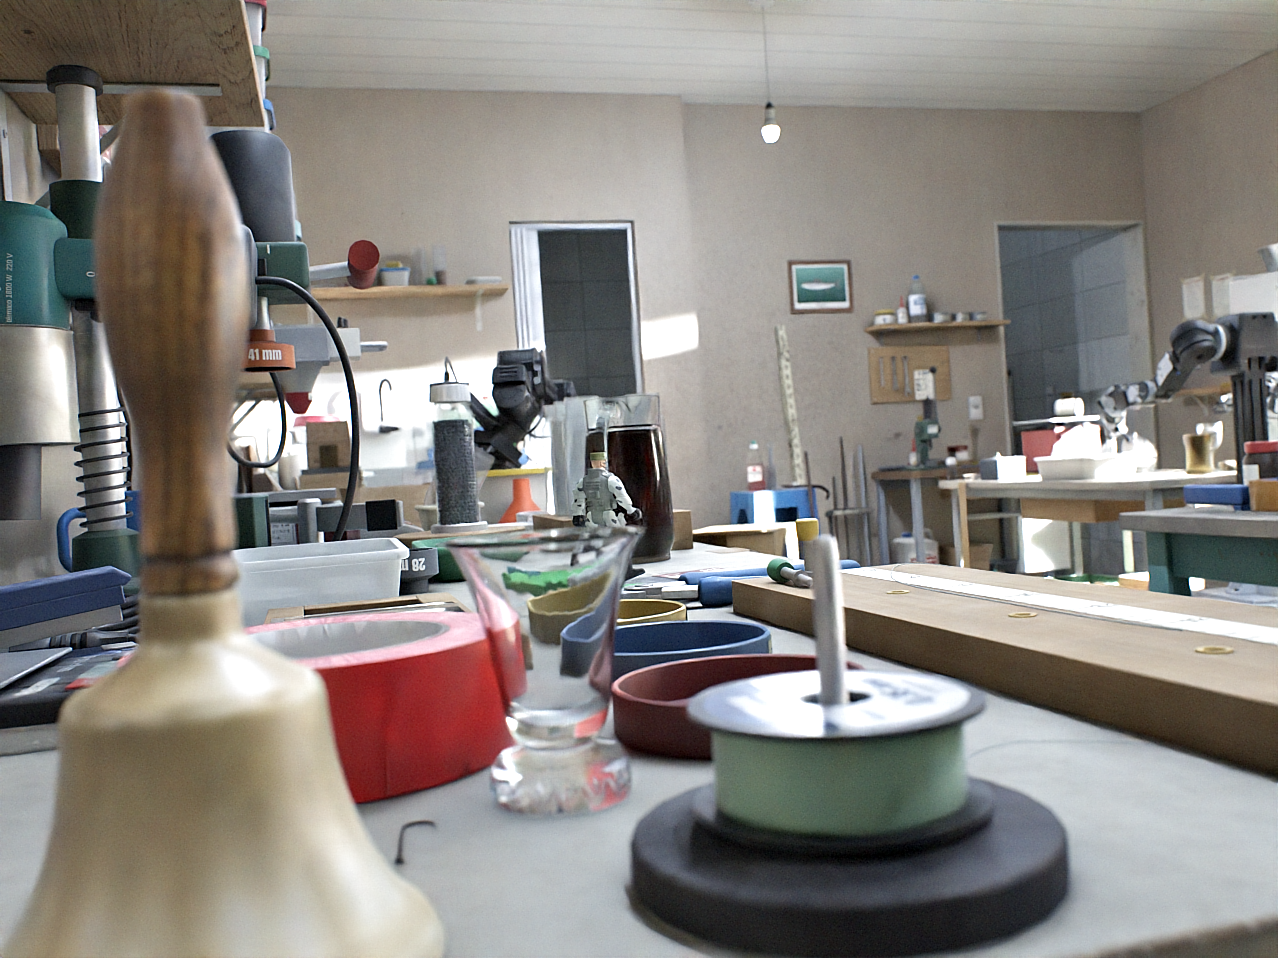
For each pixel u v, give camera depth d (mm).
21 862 283
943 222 6019
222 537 204
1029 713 367
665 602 590
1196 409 6082
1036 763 310
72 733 191
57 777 195
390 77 5015
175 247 195
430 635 392
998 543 6096
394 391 5150
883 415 5923
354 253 954
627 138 5446
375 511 1044
